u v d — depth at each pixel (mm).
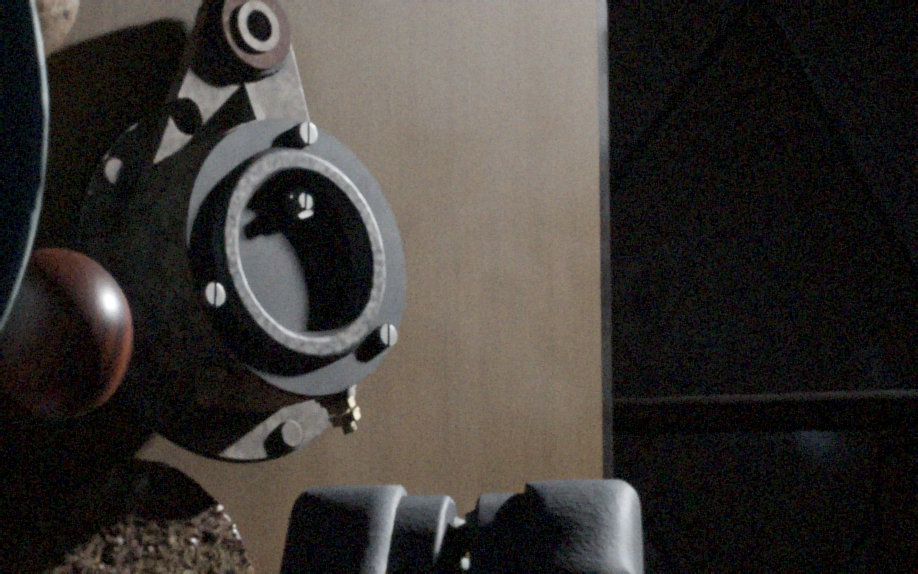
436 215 699
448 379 696
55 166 601
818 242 2034
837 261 2052
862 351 2068
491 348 711
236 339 573
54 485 567
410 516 144
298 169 598
